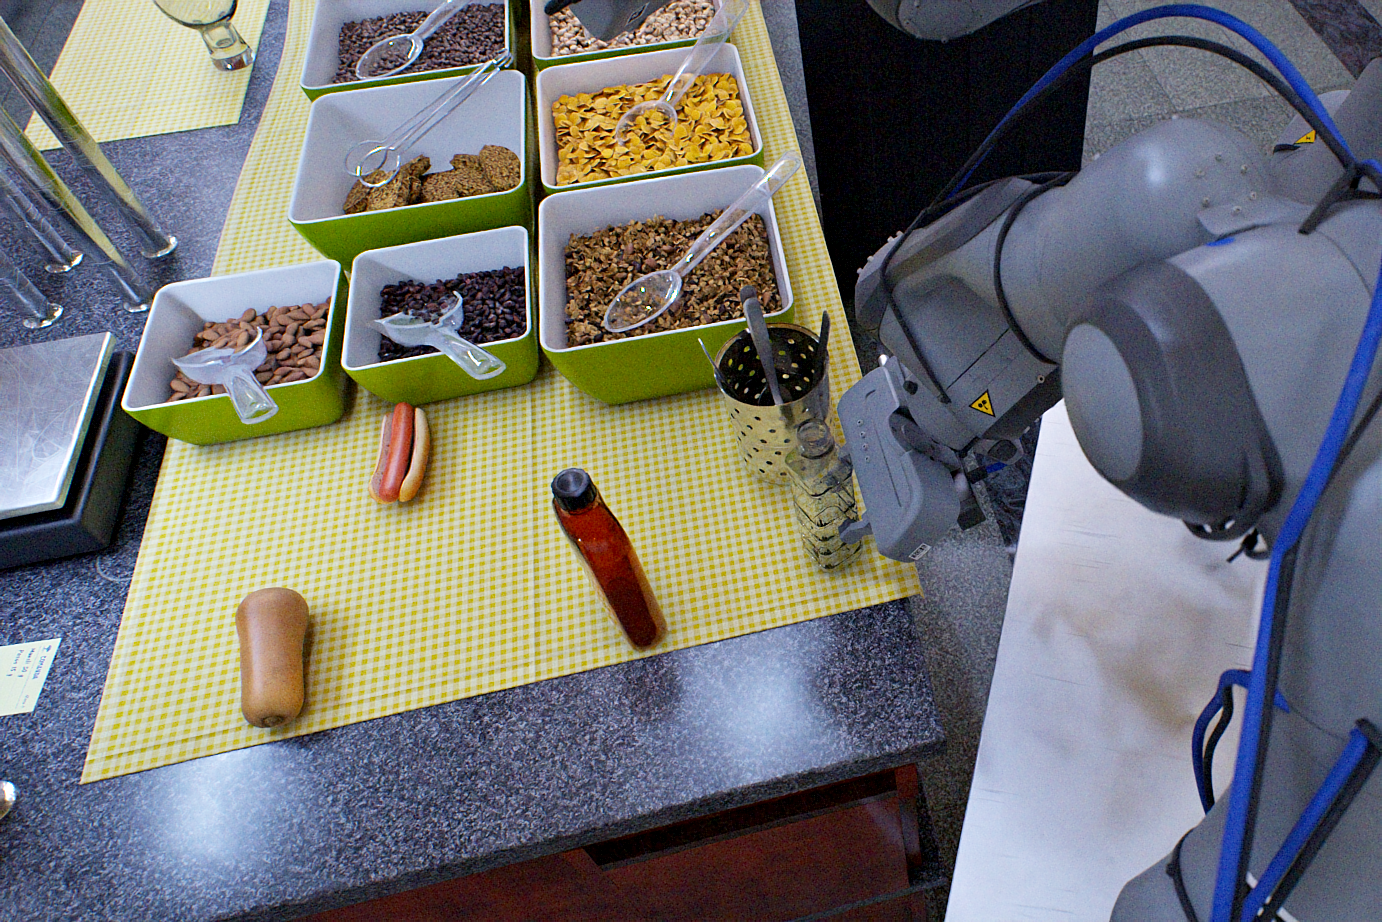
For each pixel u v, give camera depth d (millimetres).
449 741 944
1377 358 419
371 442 1153
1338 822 458
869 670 988
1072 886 907
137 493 1111
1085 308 436
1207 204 486
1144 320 407
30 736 946
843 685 979
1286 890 455
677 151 1318
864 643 1005
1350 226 443
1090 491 1165
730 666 990
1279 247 430
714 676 984
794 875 1124
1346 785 431
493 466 1133
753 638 1008
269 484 1117
